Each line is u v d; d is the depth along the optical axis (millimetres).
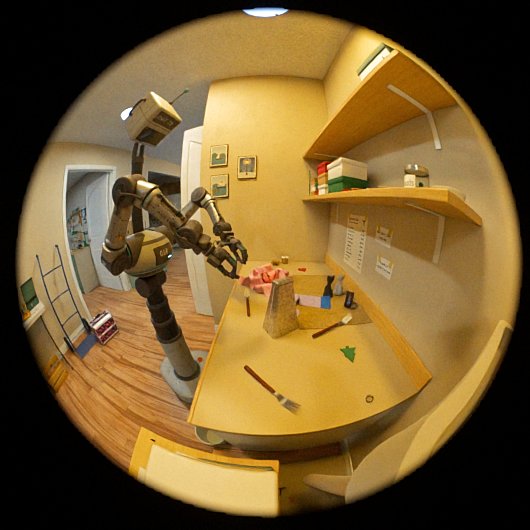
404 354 340
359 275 746
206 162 1017
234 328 575
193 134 1117
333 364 408
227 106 845
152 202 306
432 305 279
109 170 1331
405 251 416
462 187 142
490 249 84
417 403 196
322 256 1264
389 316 481
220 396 310
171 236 654
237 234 1208
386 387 281
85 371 520
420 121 185
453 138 100
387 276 517
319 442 382
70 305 808
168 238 631
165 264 570
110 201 1562
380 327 511
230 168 1041
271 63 551
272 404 298
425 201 161
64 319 648
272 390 326
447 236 230
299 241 1225
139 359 994
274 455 450
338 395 303
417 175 239
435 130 147
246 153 1003
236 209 1146
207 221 1172
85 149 659
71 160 494
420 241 341
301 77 715
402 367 325
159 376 904
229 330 562
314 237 1214
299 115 883
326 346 483
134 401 585
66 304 738
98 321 965
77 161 614
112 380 646
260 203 1132
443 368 168
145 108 270
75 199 1529
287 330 549
